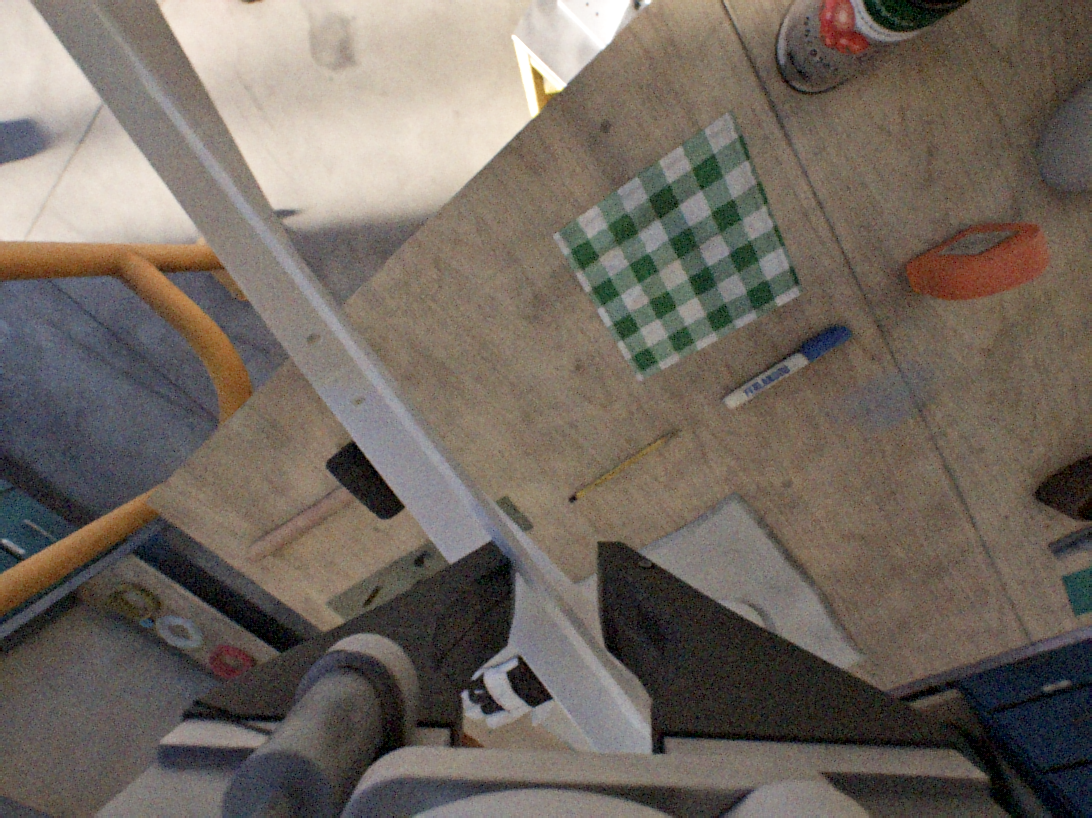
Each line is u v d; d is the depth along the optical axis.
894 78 0.290
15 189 1.206
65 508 1.697
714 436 0.419
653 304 0.365
